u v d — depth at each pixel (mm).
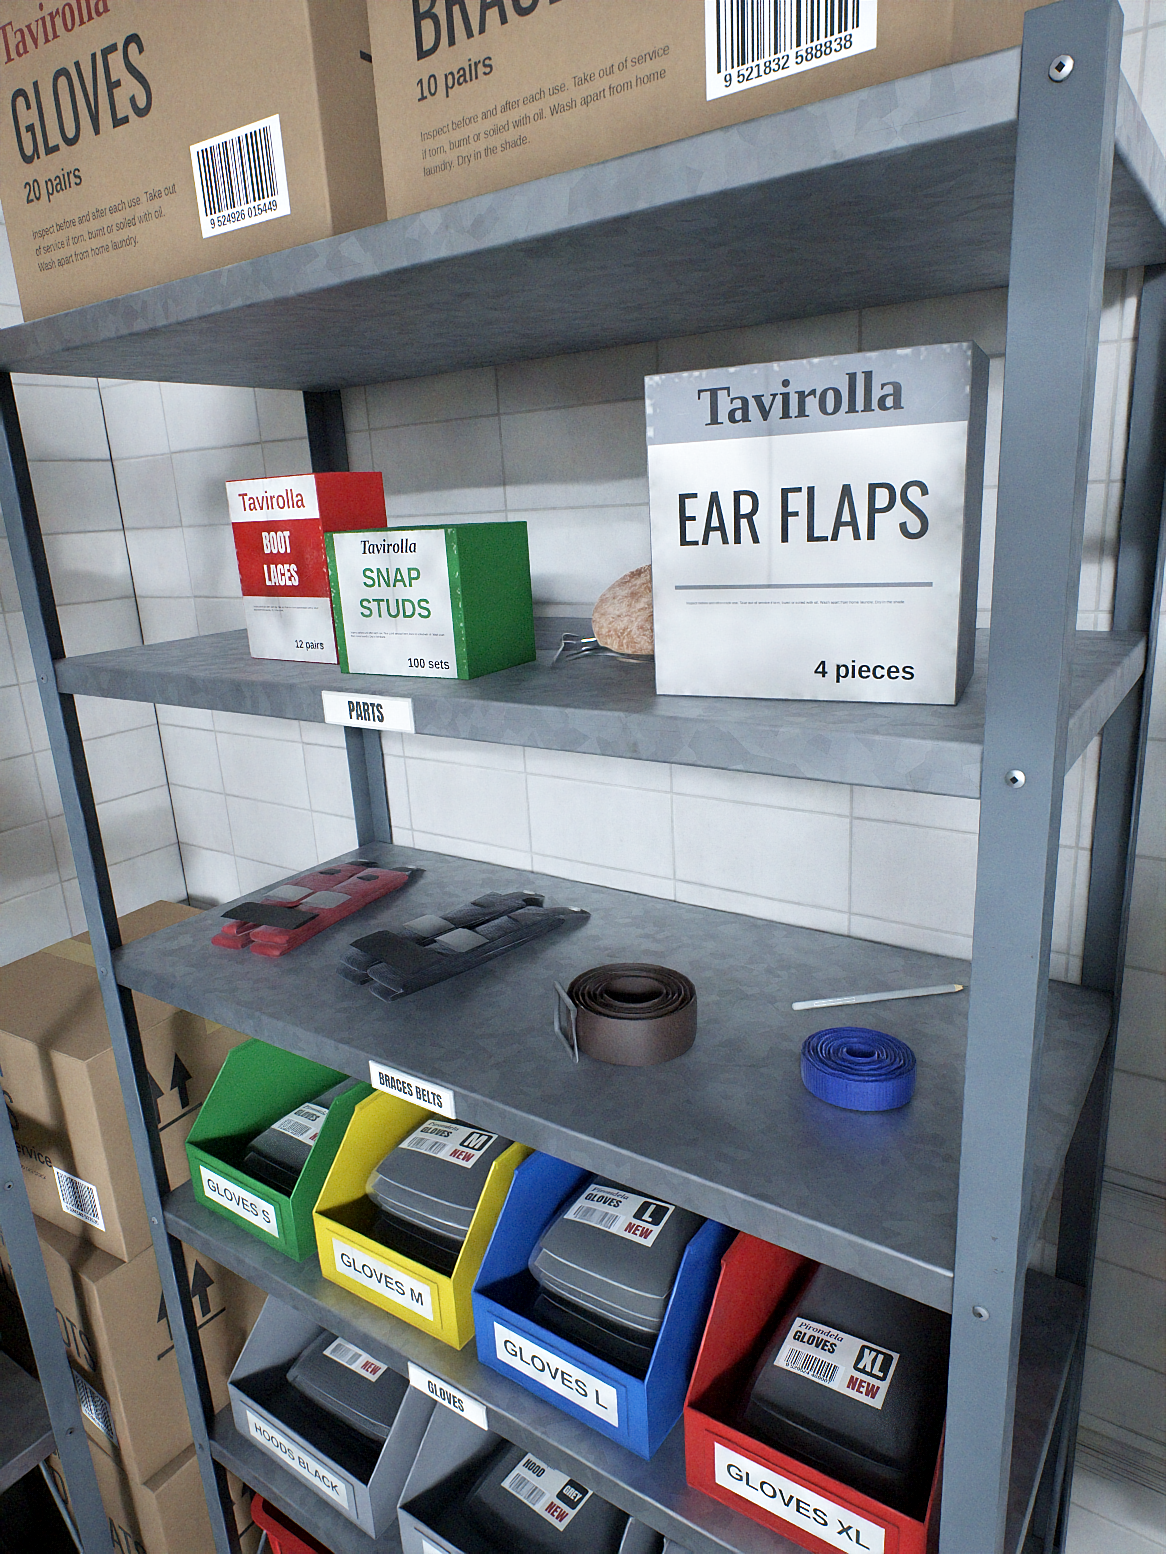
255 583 965
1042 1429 890
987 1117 579
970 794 542
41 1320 1235
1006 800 527
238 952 1142
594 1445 899
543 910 1157
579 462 1149
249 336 881
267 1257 1149
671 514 664
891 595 618
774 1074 846
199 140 786
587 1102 822
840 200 560
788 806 1110
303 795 1592
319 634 930
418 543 797
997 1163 583
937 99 468
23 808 1596
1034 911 534
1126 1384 1058
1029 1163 591
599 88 601
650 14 571
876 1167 725
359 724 799
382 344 965
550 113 624
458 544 780
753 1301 941
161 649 1109
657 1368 871
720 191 536
